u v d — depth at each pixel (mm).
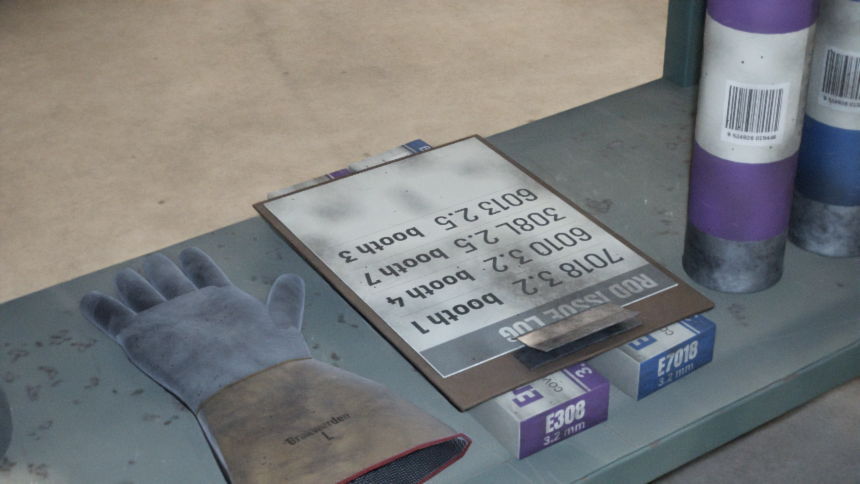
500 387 1002
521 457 994
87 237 1697
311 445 959
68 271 1637
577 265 1126
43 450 1012
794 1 1027
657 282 1105
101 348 1111
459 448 987
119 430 1029
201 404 1014
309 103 1978
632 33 2154
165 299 1130
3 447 999
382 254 1143
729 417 1051
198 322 1085
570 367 1026
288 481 931
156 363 1054
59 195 1779
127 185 1798
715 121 1093
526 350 1034
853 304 1146
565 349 1034
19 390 1069
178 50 2126
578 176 1321
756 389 1058
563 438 1011
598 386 1008
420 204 1207
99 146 1883
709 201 1129
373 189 1228
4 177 1818
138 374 1083
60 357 1102
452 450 989
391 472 979
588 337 1046
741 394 1053
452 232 1169
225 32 2177
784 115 1078
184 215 1736
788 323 1126
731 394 1053
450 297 1092
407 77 2041
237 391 1016
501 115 1940
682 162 1340
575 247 1148
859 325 1122
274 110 1962
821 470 1340
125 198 1771
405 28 2181
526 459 997
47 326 1136
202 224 1718
